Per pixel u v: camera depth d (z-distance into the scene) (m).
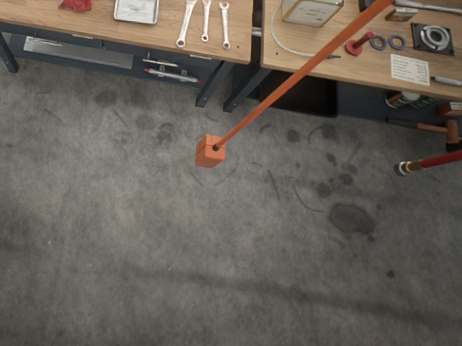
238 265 2.247
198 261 2.257
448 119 2.385
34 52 2.575
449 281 2.209
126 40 1.887
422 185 2.407
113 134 2.541
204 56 1.880
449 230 2.309
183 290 2.202
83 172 2.451
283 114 2.583
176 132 2.543
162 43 1.874
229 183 2.420
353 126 2.549
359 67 1.820
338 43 0.456
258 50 2.569
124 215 2.354
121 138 2.531
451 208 2.355
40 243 2.299
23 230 2.326
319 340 2.108
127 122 2.570
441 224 2.322
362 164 2.457
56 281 2.223
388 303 2.171
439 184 2.408
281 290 2.198
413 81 1.790
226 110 2.573
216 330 2.128
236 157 2.479
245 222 2.334
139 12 1.935
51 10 1.947
